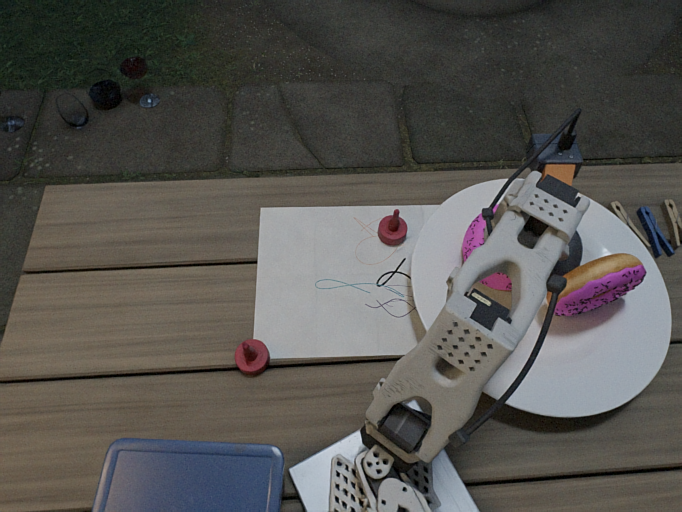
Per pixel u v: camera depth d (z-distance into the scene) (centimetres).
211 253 58.2
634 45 200.9
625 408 50.9
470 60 193.1
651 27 207.0
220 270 57.2
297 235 59.7
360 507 42.7
